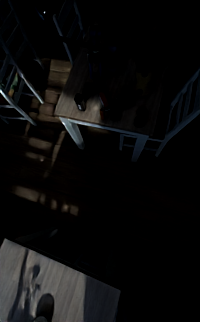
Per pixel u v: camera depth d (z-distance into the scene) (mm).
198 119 1740
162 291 1364
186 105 1051
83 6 2480
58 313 785
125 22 1260
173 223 1492
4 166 1890
